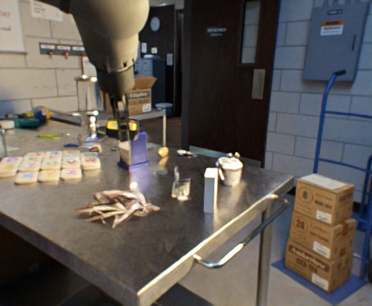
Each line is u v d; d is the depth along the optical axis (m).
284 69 3.037
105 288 0.623
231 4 3.116
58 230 0.761
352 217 2.016
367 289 1.964
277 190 1.030
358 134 2.772
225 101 3.349
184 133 3.858
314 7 2.698
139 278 0.599
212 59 3.358
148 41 7.537
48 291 1.520
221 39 3.249
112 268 0.627
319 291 1.914
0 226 1.476
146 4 0.546
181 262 0.656
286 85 3.051
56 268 1.676
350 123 2.791
